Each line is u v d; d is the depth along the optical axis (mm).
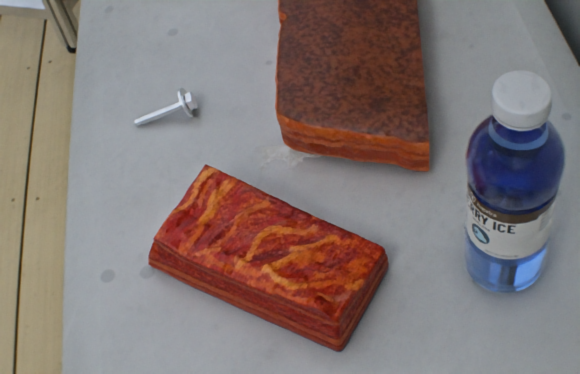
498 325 622
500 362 603
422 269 663
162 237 655
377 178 726
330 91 722
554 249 655
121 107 828
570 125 731
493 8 841
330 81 730
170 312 672
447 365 608
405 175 724
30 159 1619
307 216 663
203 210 669
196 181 681
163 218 733
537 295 632
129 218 738
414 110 697
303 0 808
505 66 787
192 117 804
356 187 723
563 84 766
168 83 839
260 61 839
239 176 750
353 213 707
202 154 772
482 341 616
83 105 846
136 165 776
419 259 669
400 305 646
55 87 1722
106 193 760
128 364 647
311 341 638
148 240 720
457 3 853
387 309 646
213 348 646
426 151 692
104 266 710
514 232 559
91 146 804
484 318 628
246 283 623
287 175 742
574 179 694
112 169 778
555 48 800
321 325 604
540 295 632
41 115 1675
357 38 764
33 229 1490
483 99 765
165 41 880
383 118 693
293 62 752
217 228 658
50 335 1344
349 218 704
